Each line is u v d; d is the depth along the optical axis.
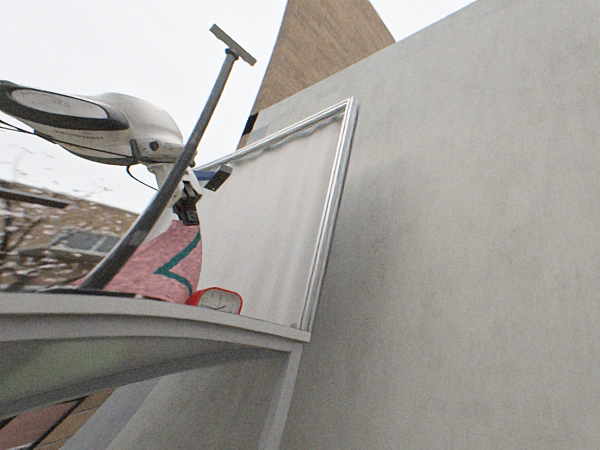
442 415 0.985
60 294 0.628
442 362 1.053
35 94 0.951
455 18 1.871
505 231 1.153
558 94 1.310
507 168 1.267
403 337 1.154
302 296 1.088
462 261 1.179
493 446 0.892
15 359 0.846
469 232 1.219
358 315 1.282
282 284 1.149
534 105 1.341
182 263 0.930
